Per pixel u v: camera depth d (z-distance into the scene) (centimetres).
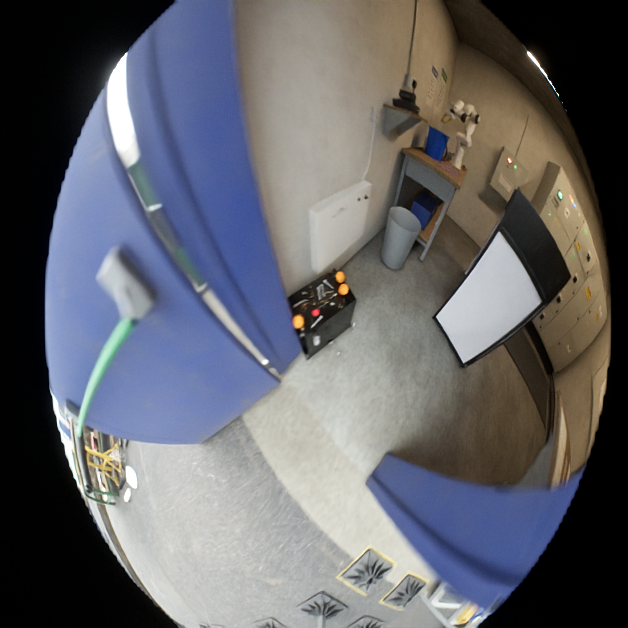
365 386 108.9
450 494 26.1
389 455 81.7
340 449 90.6
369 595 34.5
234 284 43.4
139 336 20.1
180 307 27.5
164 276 20.8
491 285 69.7
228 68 10.7
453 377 108.6
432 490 34.0
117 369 15.5
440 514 23.8
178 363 34.6
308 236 95.4
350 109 56.9
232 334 49.7
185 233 23.9
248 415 96.7
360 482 80.5
